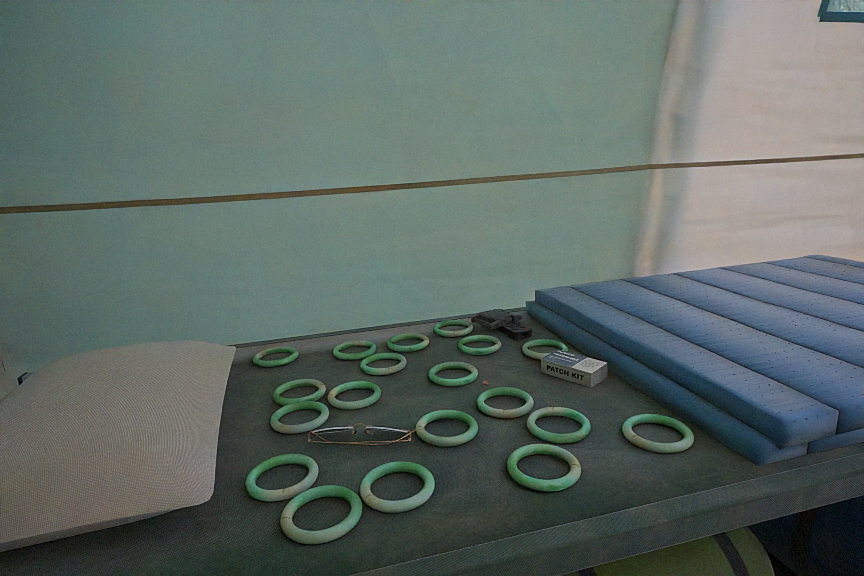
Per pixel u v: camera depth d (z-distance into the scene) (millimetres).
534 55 1061
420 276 1179
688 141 1268
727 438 596
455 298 1223
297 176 1034
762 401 592
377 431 677
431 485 540
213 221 1030
